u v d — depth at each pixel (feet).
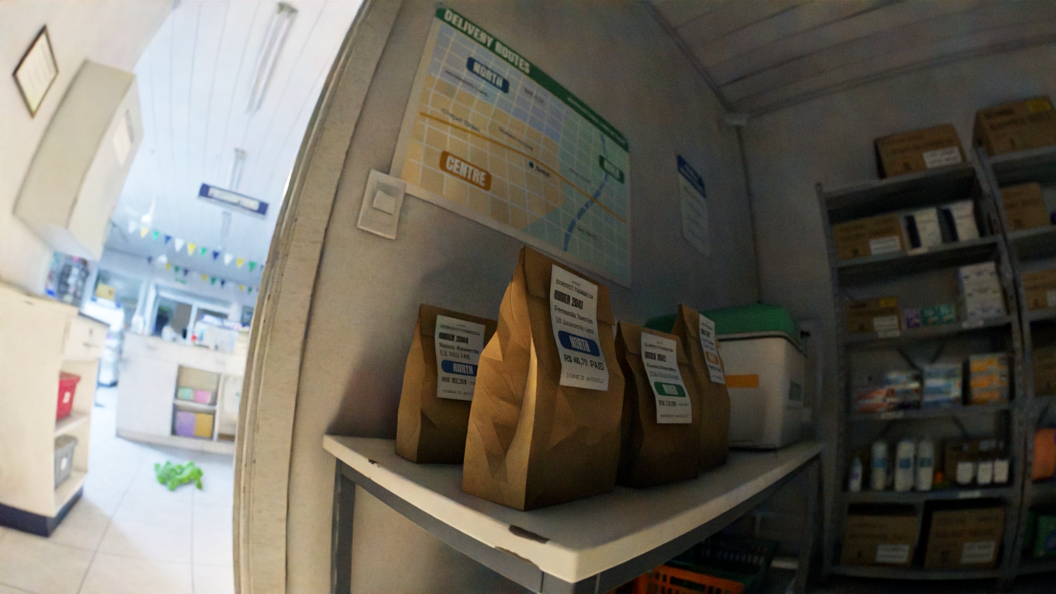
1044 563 1.562
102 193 4.010
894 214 4.699
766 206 7.639
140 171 11.976
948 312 3.868
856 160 6.168
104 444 6.635
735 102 7.920
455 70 2.832
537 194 3.266
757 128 8.014
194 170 12.278
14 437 2.297
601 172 3.955
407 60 2.559
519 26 3.443
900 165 4.589
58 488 3.049
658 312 4.394
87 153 3.279
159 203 14.999
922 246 4.353
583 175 3.736
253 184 13.531
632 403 1.519
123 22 3.624
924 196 4.761
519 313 1.208
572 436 1.107
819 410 4.951
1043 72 2.552
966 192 4.200
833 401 5.905
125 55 4.295
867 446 5.222
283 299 1.874
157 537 3.810
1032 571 1.663
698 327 2.052
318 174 2.053
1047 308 2.529
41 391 2.684
